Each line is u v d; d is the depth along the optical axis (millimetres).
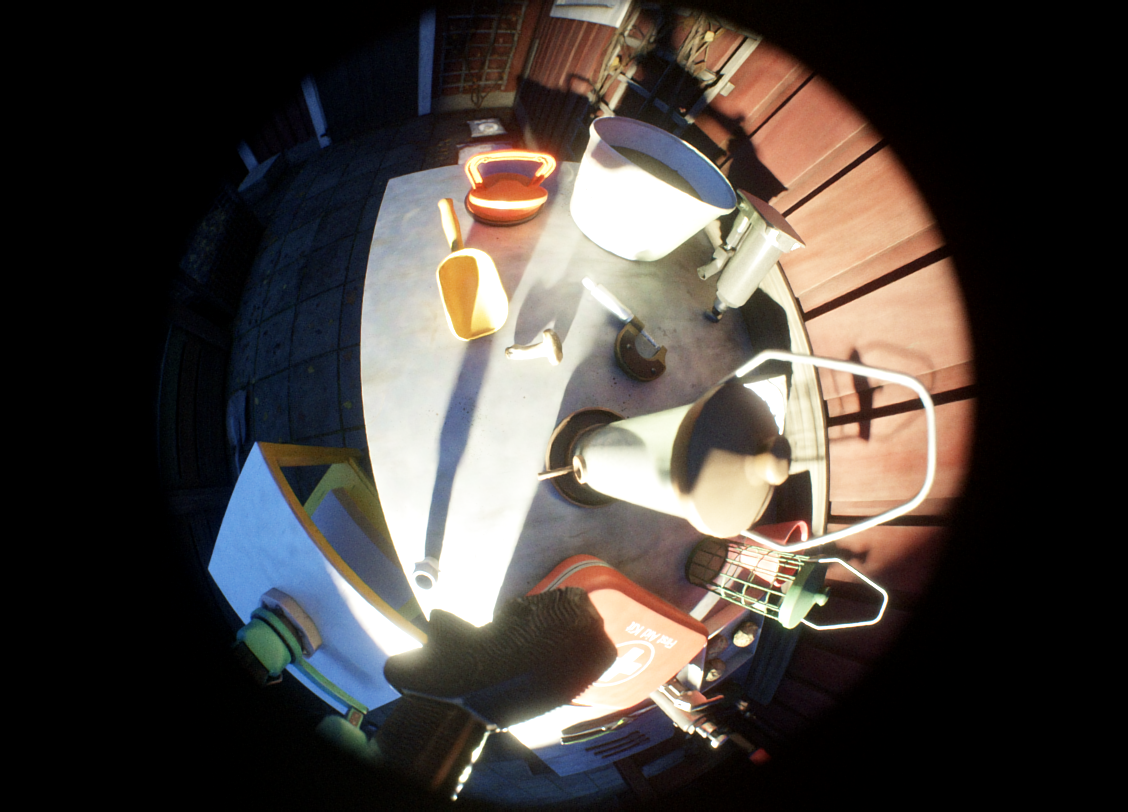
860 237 151
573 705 194
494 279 293
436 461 279
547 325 332
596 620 91
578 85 600
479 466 290
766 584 371
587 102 620
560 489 294
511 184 303
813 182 188
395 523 254
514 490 295
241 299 745
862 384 223
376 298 284
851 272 203
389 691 247
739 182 327
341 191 1035
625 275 373
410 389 283
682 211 249
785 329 343
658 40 183
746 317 421
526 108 1228
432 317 300
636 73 339
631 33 217
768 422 120
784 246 209
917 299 90
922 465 102
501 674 61
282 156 665
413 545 255
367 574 612
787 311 329
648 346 362
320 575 288
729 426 111
